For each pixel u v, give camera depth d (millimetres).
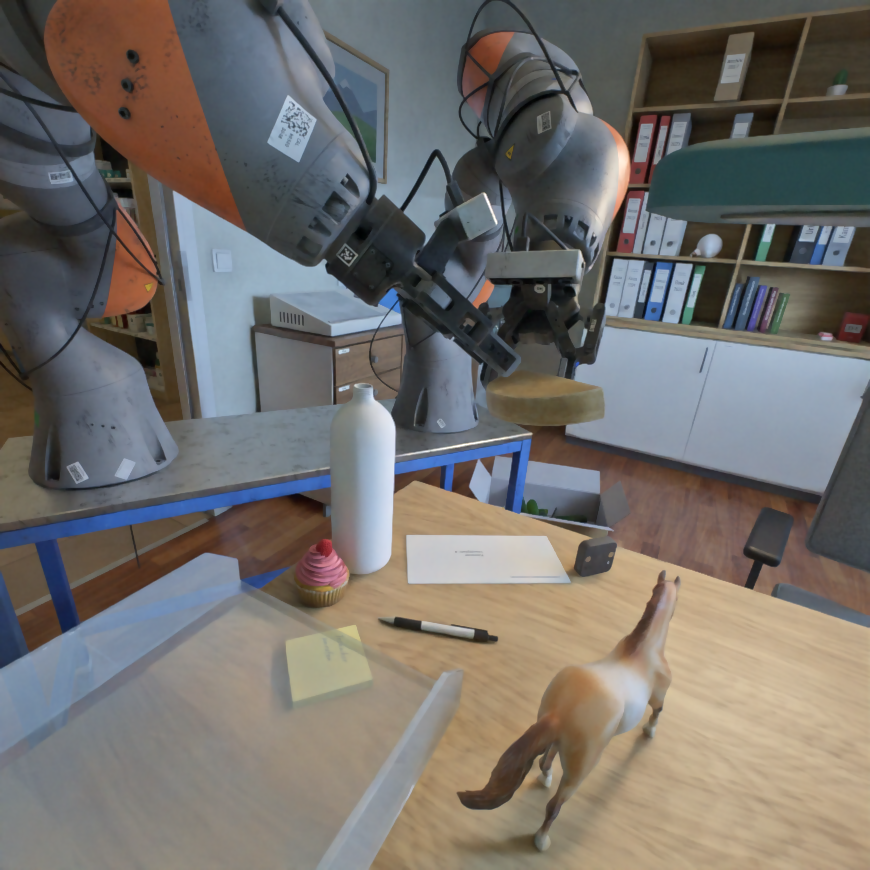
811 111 2277
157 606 1252
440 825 353
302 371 1887
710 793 388
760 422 2496
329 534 1967
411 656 498
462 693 460
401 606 566
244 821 347
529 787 383
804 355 2320
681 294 2624
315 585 540
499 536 716
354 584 597
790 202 113
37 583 1587
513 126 531
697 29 2251
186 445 1006
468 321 2726
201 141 291
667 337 2593
